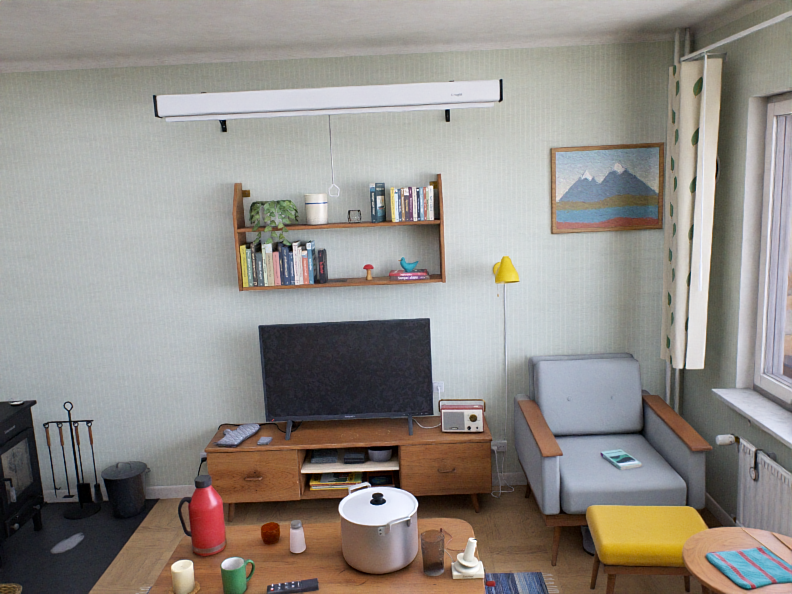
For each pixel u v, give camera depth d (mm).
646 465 3166
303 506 3816
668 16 3182
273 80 3580
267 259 3571
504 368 3845
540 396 3536
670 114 3247
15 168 3670
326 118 3612
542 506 3052
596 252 3726
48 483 3986
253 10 2733
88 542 3523
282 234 3497
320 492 3630
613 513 2808
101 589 3106
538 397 3545
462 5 2803
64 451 3950
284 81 3581
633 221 3679
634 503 3008
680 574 2568
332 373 3648
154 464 3960
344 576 2248
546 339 3813
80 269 3763
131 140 3639
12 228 3726
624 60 3550
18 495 3424
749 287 3148
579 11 3002
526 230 3708
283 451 3537
